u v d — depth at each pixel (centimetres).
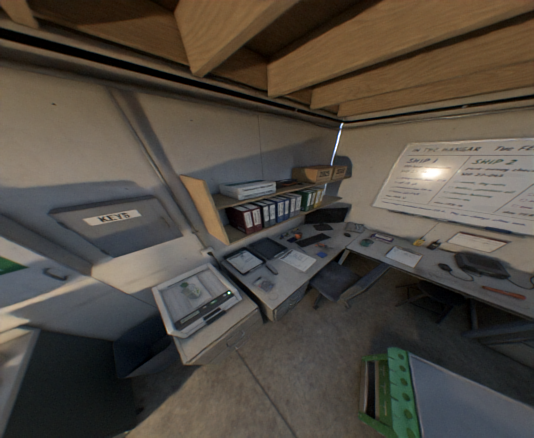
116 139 57.3
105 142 55.9
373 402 88.3
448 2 37.3
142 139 61.9
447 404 57.7
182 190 83.0
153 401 93.2
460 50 58.5
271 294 102.6
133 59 50.2
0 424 46.7
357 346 118.4
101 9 40.6
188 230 99.1
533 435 51.2
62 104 46.3
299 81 68.1
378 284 173.9
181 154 73.6
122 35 44.6
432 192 129.3
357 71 80.1
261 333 127.8
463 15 37.0
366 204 174.9
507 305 93.2
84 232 58.9
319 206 156.7
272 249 150.6
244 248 149.1
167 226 75.7
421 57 65.0
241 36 39.7
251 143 94.8
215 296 90.9
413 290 165.7
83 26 40.2
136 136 58.6
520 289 103.8
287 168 129.7
